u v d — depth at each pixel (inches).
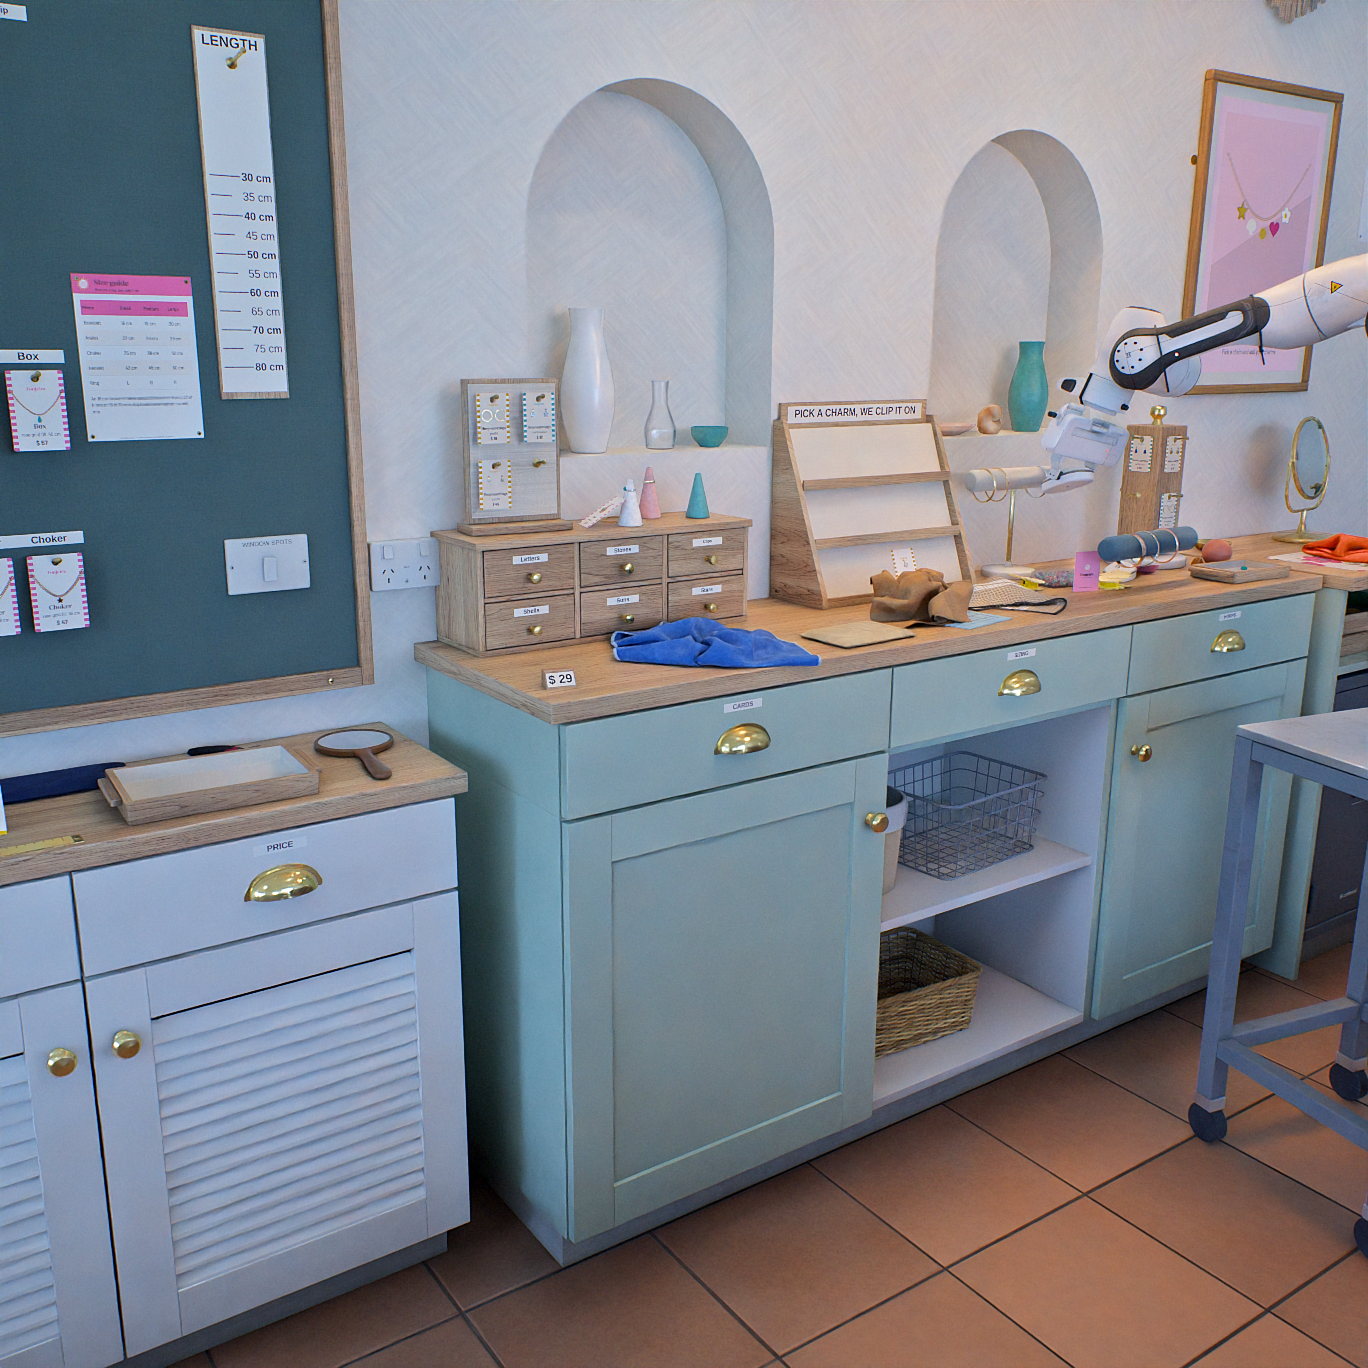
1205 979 115.42
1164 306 117.45
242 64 69.39
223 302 71.27
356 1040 72.48
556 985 74.45
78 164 66.25
